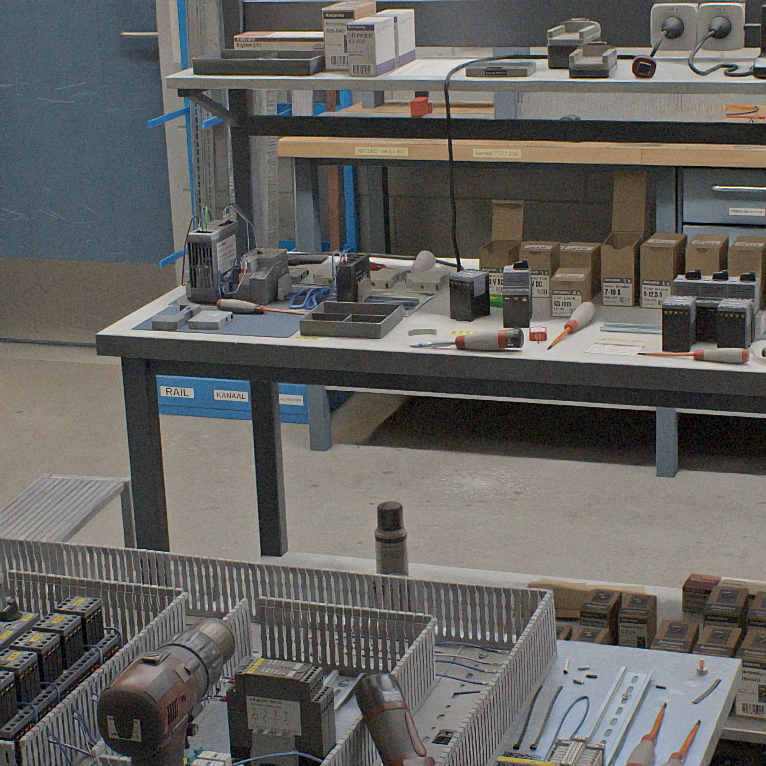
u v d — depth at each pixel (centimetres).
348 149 517.6
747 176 487.6
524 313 331.7
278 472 405.4
